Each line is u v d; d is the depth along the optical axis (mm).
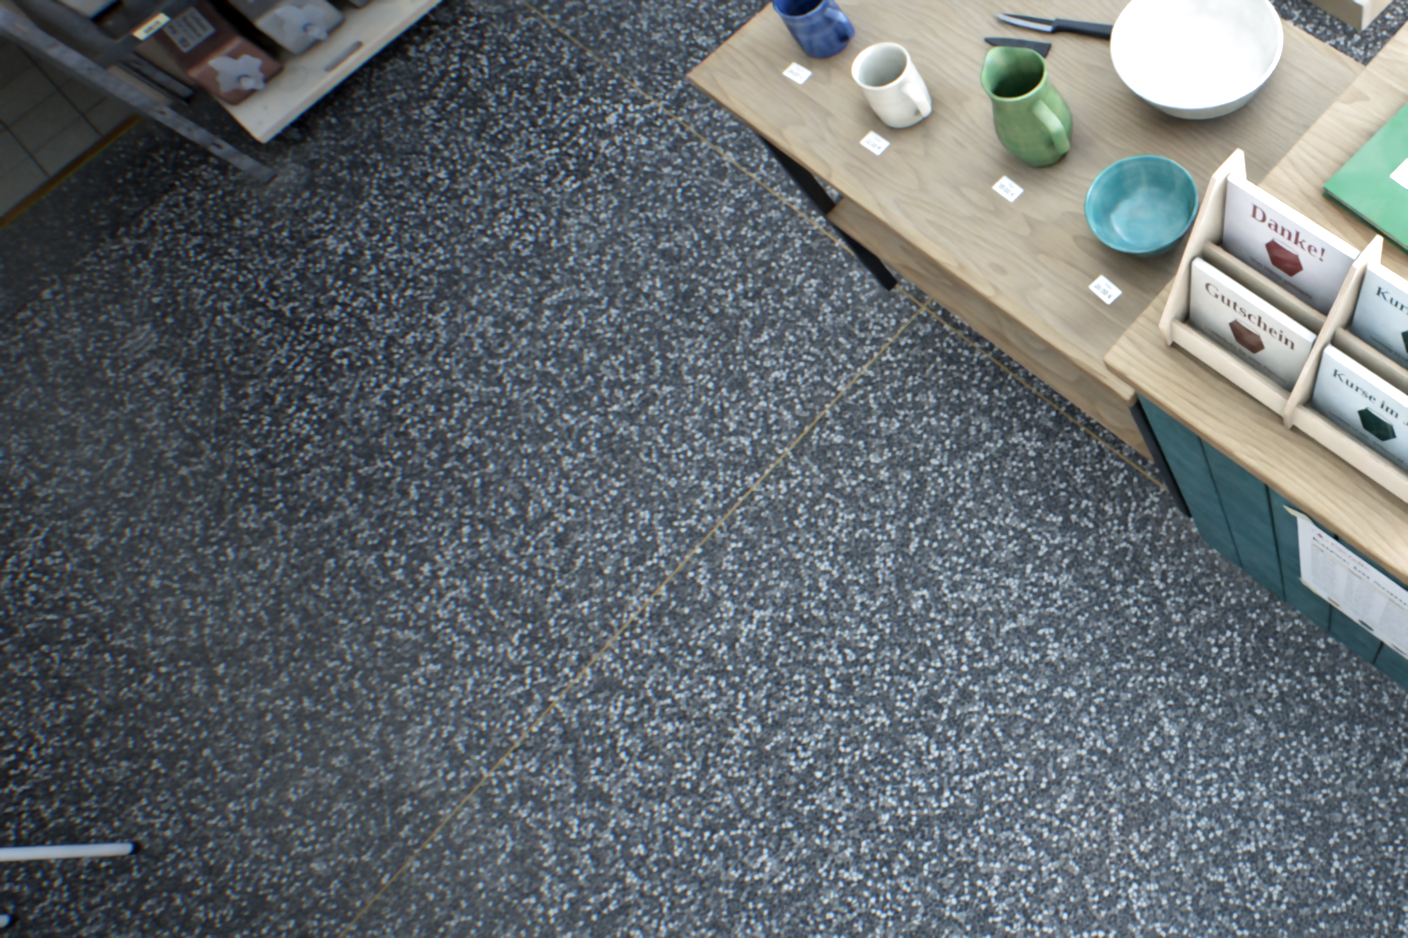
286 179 2309
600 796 1792
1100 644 1894
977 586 1935
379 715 1845
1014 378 2093
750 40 1527
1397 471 999
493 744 1826
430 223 2255
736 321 2149
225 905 1718
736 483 2014
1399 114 1182
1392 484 1012
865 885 1738
